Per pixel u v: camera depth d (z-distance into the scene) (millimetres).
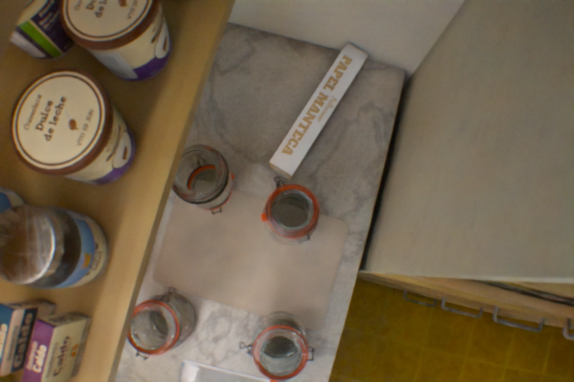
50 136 331
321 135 957
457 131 580
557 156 318
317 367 878
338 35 931
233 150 947
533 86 385
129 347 876
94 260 373
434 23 787
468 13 655
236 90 969
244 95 968
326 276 906
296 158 890
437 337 1763
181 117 438
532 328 944
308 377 874
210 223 919
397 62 969
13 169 426
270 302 896
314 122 903
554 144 327
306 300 898
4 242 306
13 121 333
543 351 1758
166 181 428
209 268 904
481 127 496
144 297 893
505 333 1769
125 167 416
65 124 333
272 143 951
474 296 932
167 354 875
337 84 918
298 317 892
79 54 447
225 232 917
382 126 963
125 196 424
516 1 466
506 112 435
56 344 334
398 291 1791
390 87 978
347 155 951
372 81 980
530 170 357
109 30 347
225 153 946
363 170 946
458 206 506
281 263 909
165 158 431
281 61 983
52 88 338
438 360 1747
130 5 351
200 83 447
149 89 442
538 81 377
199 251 909
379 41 906
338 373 1733
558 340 1766
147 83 443
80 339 383
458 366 1744
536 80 381
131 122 436
